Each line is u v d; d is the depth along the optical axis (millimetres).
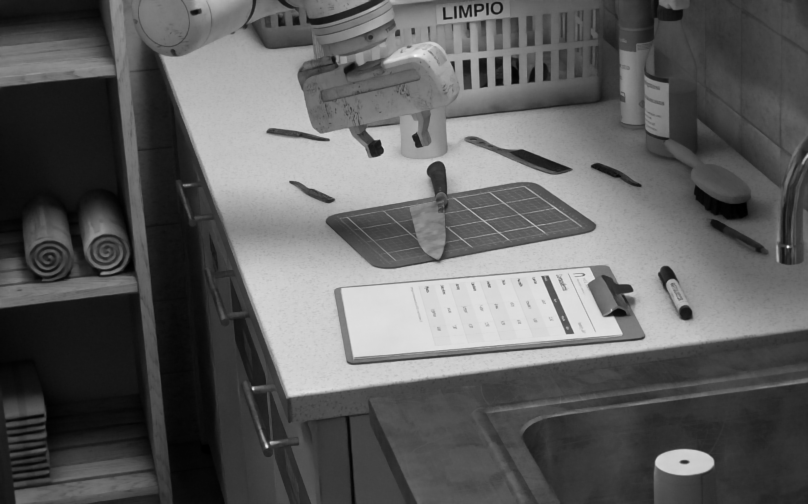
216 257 3294
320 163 3005
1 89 3899
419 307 2466
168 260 4099
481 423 2164
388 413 2209
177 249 4096
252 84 3406
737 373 2245
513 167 2941
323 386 2282
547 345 2345
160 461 3730
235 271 2680
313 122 2669
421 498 2025
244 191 2908
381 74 2599
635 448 2209
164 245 4088
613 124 3101
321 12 2563
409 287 2527
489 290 2504
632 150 2983
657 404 2201
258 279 2592
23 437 3729
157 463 3730
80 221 3754
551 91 3188
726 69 3023
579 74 3323
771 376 2237
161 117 4004
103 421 4013
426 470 2080
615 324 2387
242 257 2666
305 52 3573
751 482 2245
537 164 2940
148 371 3670
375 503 2332
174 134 3954
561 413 2184
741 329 2365
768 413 2227
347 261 2633
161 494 3751
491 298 2480
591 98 3205
